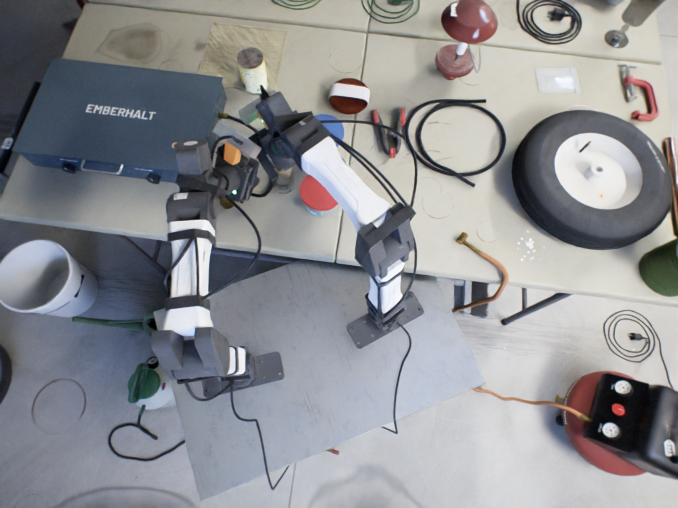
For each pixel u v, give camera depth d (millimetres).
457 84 1268
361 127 1216
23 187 1147
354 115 1232
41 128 1107
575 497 1571
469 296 1752
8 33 2271
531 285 1075
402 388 1050
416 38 1342
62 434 1630
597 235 1023
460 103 1233
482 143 1201
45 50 2235
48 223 1131
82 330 1759
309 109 1235
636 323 1784
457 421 1654
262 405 1035
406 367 1067
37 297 1746
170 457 1606
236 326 1098
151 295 1810
